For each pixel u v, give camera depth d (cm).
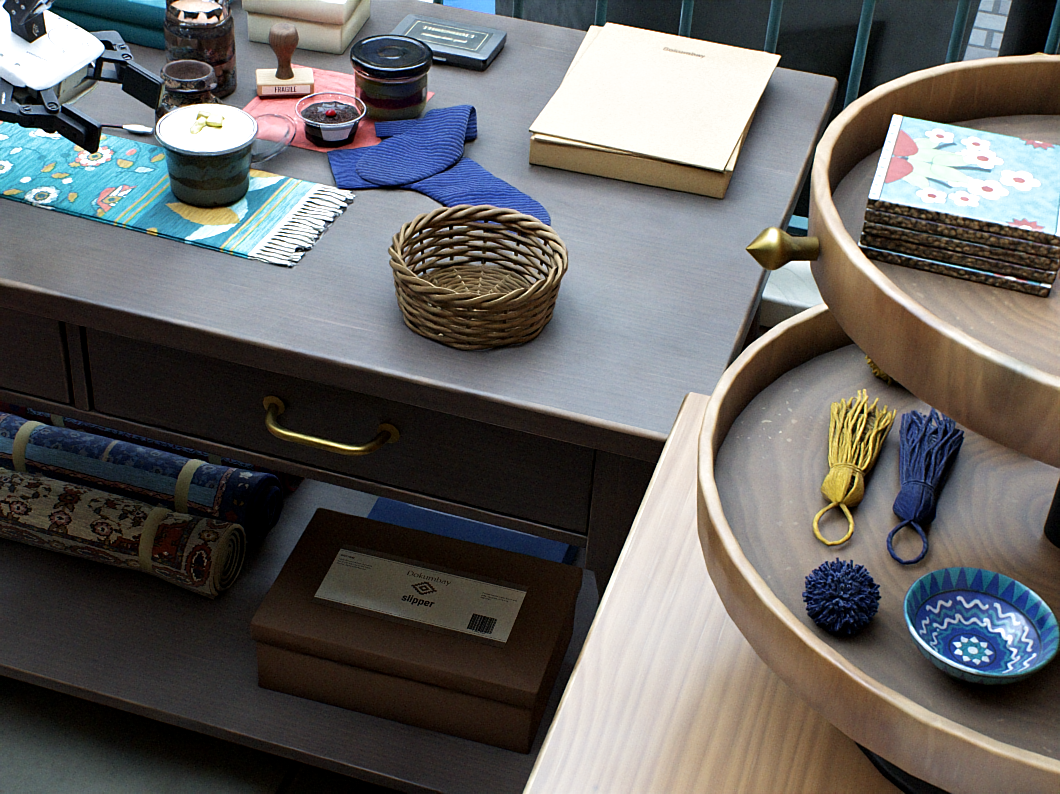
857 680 78.7
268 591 191.5
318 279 152.9
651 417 139.2
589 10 253.6
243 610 203.6
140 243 156.1
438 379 141.7
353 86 183.6
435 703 187.1
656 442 137.6
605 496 146.4
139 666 195.3
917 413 97.8
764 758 95.9
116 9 186.7
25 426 218.2
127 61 154.3
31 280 150.2
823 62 265.5
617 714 97.9
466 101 182.4
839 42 261.9
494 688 182.6
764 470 95.9
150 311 147.4
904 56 264.5
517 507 151.6
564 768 94.5
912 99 91.7
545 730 191.0
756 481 95.1
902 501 92.4
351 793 206.3
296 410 153.2
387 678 187.0
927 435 96.4
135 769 207.4
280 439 155.8
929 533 92.3
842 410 97.8
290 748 187.0
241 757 209.9
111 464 214.0
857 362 105.0
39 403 162.8
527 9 276.1
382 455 153.0
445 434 149.4
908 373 74.6
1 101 147.0
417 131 173.4
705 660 101.8
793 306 213.6
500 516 152.9
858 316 76.8
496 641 187.1
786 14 250.7
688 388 142.7
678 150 168.7
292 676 191.0
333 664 188.1
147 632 199.7
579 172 171.2
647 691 99.5
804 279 217.6
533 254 152.9
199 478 212.0
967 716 81.6
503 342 145.0
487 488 151.4
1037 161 84.1
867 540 91.6
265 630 187.3
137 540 204.1
